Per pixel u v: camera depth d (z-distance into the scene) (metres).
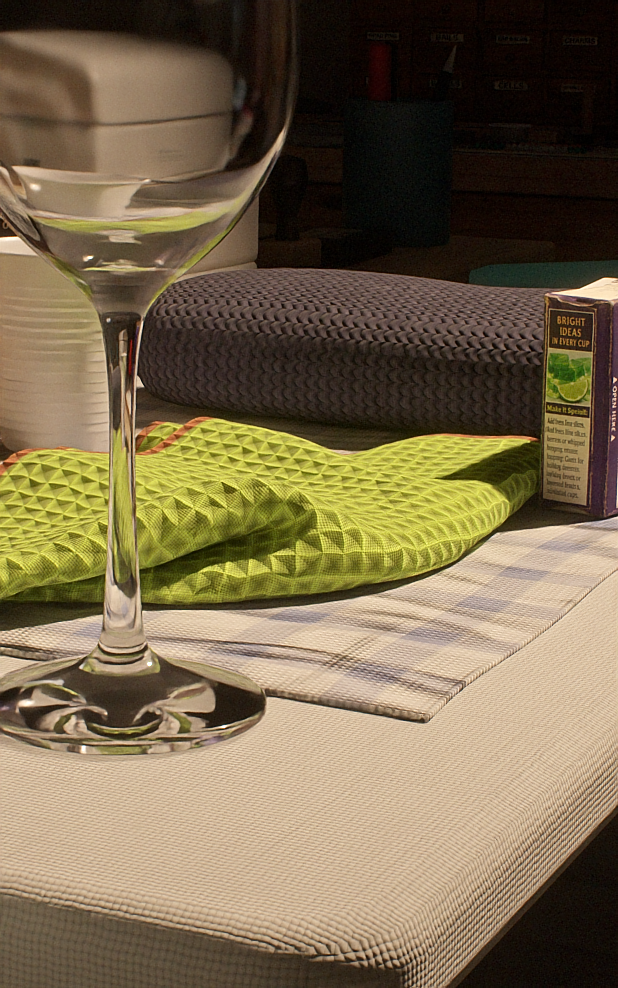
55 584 0.633
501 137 2.857
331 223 2.796
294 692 0.561
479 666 0.587
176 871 0.448
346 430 0.915
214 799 0.489
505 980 2.587
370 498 0.708
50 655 0.589
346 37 3.386
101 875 0.445
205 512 0.642
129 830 0.470
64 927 0.435
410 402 0.875
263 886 0.441
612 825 2.953
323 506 0.653
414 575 0.677
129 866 0.450
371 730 0.538
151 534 0.634
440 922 0.444
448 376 0.866
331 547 0.648
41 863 0.451
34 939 0.437
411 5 3.150
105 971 0.431
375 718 0.547
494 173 2.680
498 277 1.296
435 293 0.908
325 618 0.631
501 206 2.701
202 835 0.468
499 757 0.521
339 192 2.784
